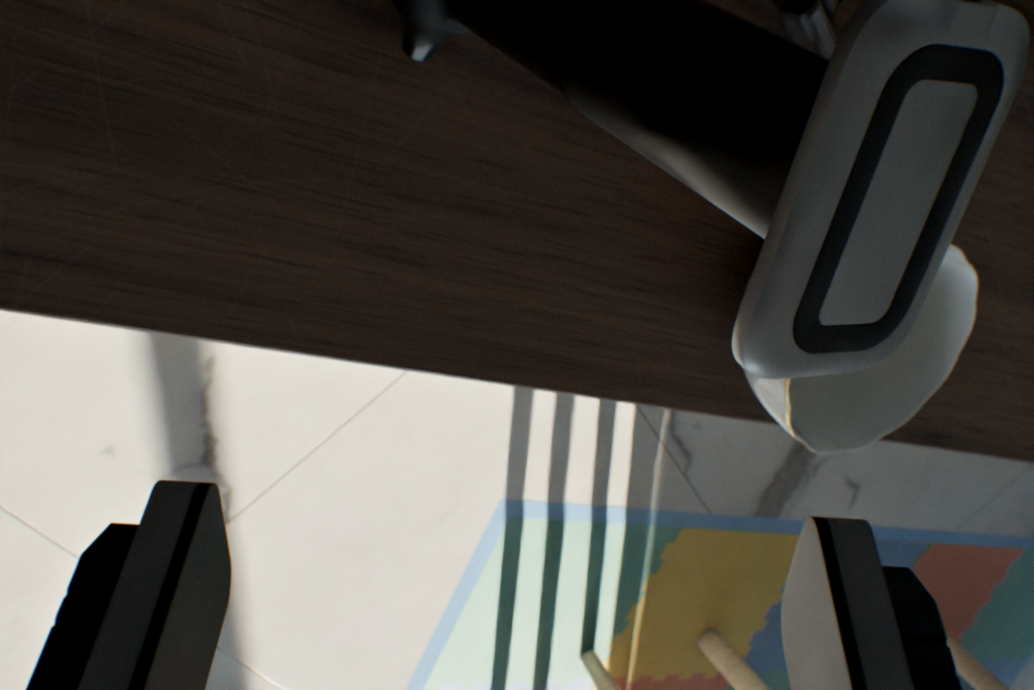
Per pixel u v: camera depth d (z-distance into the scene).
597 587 1.766
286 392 1.308
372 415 1.386
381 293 0.396
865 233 0.200
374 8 0.343
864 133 0.188
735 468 1.789
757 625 2.049
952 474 2.117
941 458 2.070
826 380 0.502
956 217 0.211
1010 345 0.606
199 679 0.142
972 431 0.632
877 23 0.179
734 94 0.216
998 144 0.515
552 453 1.572
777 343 0.204
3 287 0.332
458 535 1.566
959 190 0.207
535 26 0.273
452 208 0.392
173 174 0.339
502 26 0.287
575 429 1.570
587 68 0.252
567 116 0.396
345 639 1.565
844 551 0.138
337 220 0.373
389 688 1.662
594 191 0.418
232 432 1.301
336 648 1.565
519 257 0.417
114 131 0.324
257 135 0.345
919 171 0.199
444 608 1.630
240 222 0.357
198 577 0.139
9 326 1.112
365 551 1.497
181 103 0.329
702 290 0.472
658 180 0.430
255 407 1.298
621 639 1.868
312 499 1.408
